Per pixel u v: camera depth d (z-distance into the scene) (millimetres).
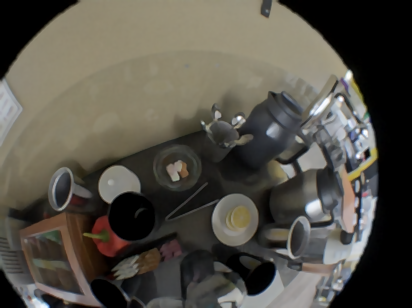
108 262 227
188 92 212
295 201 180
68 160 215
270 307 624
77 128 167
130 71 130
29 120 80
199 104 255
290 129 163
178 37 100
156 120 252
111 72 117
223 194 294
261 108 192
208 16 65
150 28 75
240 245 250
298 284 681
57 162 196
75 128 164
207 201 288
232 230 243
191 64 153
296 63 139
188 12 57
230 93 248
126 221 224
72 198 157
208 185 301
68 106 121
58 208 148
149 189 295
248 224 231
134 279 171
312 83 226
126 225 214
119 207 194
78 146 203
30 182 169
